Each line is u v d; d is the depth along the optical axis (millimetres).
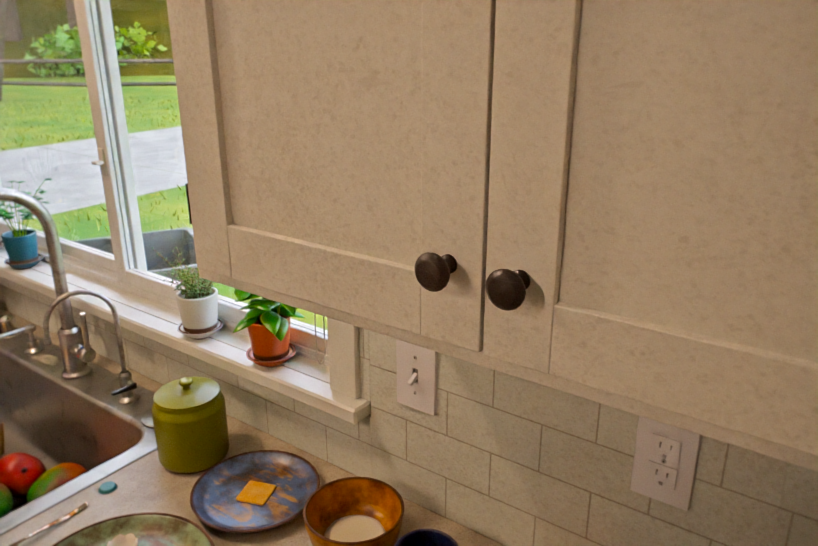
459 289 539
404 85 526
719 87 397
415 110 526
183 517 1050
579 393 524
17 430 1686
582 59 440
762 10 374
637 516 877
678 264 440
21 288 1783
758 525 786
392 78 530
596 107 443
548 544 977
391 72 529
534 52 449
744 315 424
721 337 436
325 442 1213
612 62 429
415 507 1111
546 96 452
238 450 1261
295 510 1089
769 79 381
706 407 447
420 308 569
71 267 1703
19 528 1067
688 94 408
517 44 454
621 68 427
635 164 438
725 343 432
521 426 947
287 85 598
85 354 1471
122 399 1412
